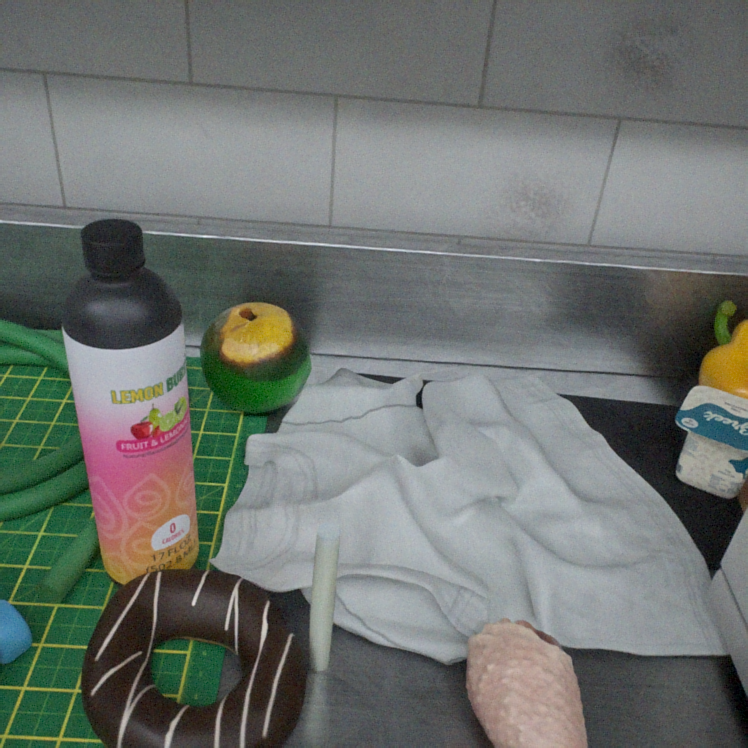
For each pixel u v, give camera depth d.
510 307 0.634
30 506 0.486
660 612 0.471
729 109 0.572
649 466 0.574
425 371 0.654
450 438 0.521
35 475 0.493
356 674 0.425
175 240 0.600
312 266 0.613
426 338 0.651
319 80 0.560
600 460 0.570
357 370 0.648
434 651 0.426
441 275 0.617
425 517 0.502
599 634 0.450
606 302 0.631
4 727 0.384
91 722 0.367
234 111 0.572
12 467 0.488
